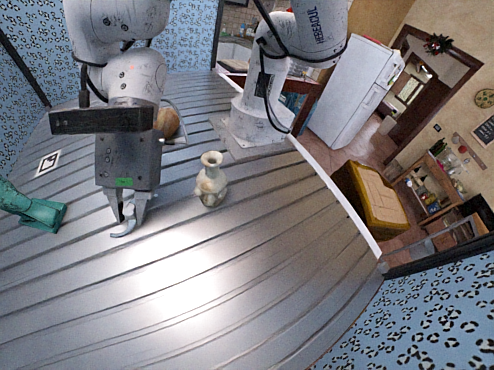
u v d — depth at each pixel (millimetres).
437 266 157
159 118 305
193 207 267
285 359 169
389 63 918
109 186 175
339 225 329
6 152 160
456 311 77
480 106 733
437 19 677
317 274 250
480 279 76
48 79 254
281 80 263
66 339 98
